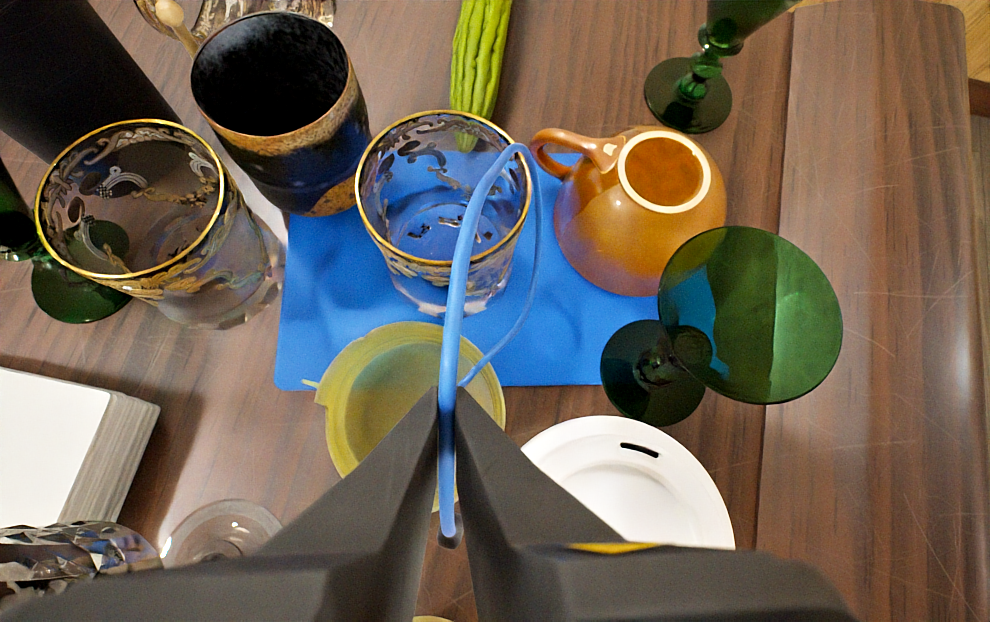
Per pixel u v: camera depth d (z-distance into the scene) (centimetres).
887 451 30.1
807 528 30.1
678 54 41.6
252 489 30.5
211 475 30.5
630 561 5.0
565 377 33.0
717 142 39.3
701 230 30.5
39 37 24.5
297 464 31.0
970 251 34.1
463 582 29.7
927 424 30.6
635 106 39.9
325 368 32.3
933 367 31.6
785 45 42.5
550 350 33.5
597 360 33.5
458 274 11.7
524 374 32.9
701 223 30.3
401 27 40.8
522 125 38.8
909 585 28.0
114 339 32.5
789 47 42.4
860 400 31.3
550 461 18.8
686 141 30.9
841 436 31.0
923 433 30.4
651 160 30.7
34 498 25.7
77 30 26.1
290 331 32.9
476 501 9.2
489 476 8.6
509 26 41.4
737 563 5.1
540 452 20.0
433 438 10.6
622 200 30.0
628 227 30.1
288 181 28.8
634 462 19.1
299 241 34.7
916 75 38.2
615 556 5.2
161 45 39.1
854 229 35.0
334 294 33.7
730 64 41.6
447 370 11.3
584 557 5.2
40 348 32.1
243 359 32.6
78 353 32.2
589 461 18.9
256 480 30.6
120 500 29.6
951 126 36.9
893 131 36.8
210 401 31.8
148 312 33.1
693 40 42.1
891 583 28.1
